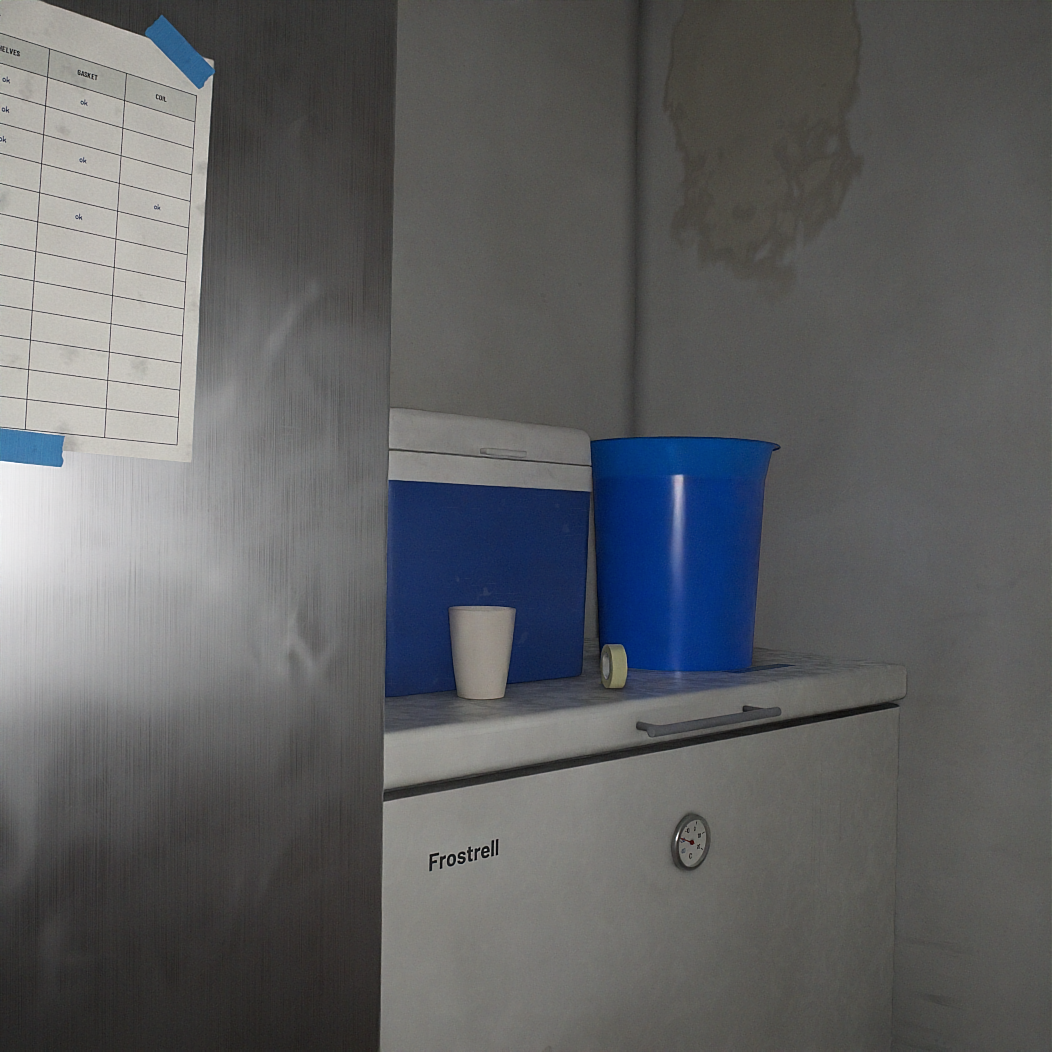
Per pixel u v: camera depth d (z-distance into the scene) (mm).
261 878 737
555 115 2019
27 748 634
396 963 996
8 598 627
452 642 1214
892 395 1717
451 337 1858
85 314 655
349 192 781
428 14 1820
